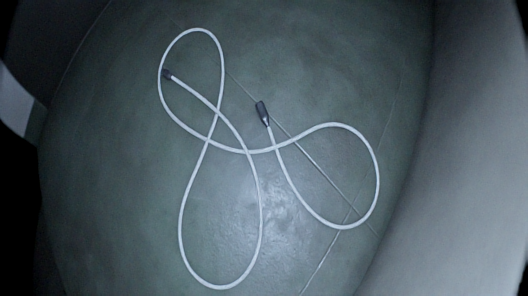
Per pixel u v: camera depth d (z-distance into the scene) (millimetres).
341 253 282
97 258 259
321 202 301
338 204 300
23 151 221
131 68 358
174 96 339
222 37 370
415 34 405
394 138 327
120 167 306
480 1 125
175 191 300
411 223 223
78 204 282
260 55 359
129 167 307
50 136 318
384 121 335
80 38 384
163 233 284
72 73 370
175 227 287
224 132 324
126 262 266
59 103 345
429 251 154
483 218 82
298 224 293
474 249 81
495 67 92
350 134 327
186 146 318
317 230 291
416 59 381
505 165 61
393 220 280
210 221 292
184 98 338
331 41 373
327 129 328
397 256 216
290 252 283
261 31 374
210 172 309
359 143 323
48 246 330
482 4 118
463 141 160
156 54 364
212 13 387
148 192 298
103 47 382
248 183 306
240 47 364
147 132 323
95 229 274
